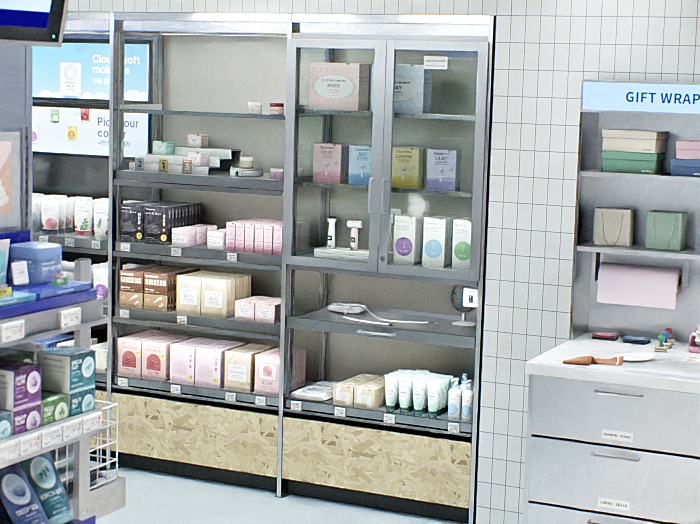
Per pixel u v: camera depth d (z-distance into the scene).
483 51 5.791
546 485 5.121
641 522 4.987
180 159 6.686
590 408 5.023
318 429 6.311
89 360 3.292
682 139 5.487
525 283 5.836
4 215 3.304
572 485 5.080
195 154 6.559
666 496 4.940
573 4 5.636
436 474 6.092
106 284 6.767
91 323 3.249
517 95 5.770
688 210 5.505
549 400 5.084
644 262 5.598
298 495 6.473
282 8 6.176
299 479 6.377
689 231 5.512
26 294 3.099
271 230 6.344
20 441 3.059
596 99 5.390
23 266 3.204
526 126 5.768
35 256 3.231
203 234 6.657
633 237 5.606
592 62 5.627
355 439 6.238
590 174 5.435
